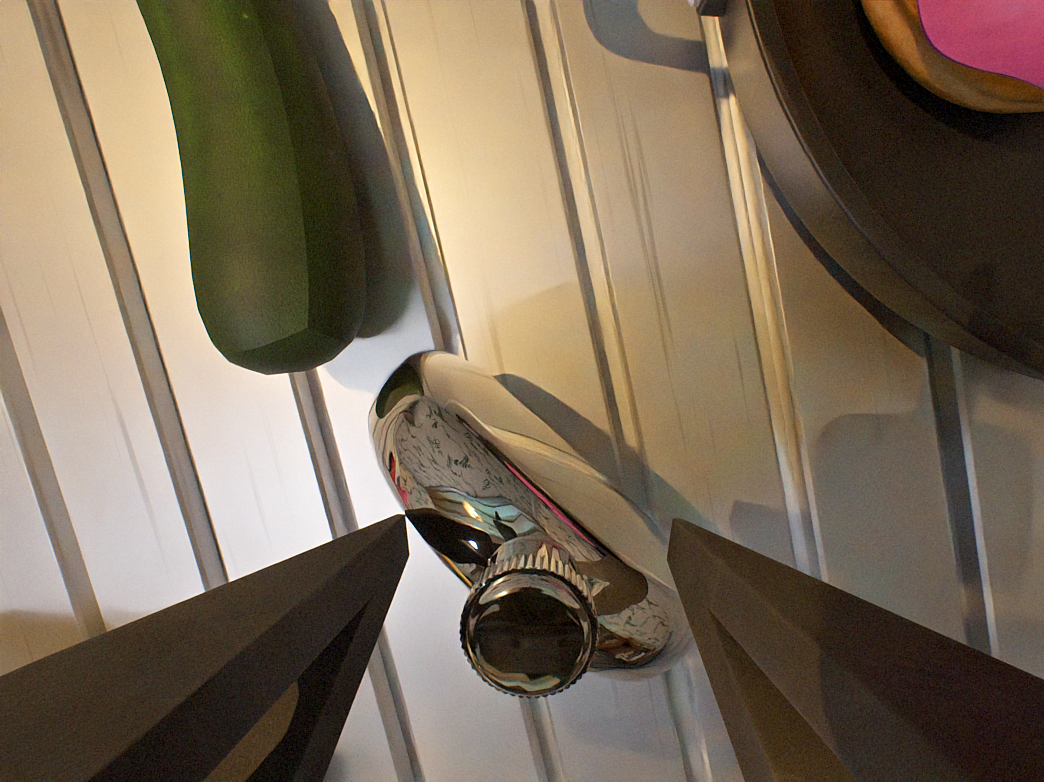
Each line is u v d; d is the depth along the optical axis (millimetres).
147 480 195
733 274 176
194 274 135
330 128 150
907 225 165
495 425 104
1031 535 181
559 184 175
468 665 197
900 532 183
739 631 71
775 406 192
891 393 178
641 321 179
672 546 97
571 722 198
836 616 60
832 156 126
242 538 195
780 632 61
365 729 202
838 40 159
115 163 181
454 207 177
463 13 170
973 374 176
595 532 94
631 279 177
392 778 204
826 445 181
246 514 194
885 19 144
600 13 168
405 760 211
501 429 104
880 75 160
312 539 194
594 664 94
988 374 175
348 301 143
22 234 186
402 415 102
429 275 192
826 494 183
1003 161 161
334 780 205
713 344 179
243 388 189
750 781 69
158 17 136
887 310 175
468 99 173
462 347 184
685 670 195
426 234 191
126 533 197
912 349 176
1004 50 129
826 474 182
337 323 141
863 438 180
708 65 169
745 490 184
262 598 63
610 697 196
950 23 131
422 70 173
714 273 176
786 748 66
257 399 189
